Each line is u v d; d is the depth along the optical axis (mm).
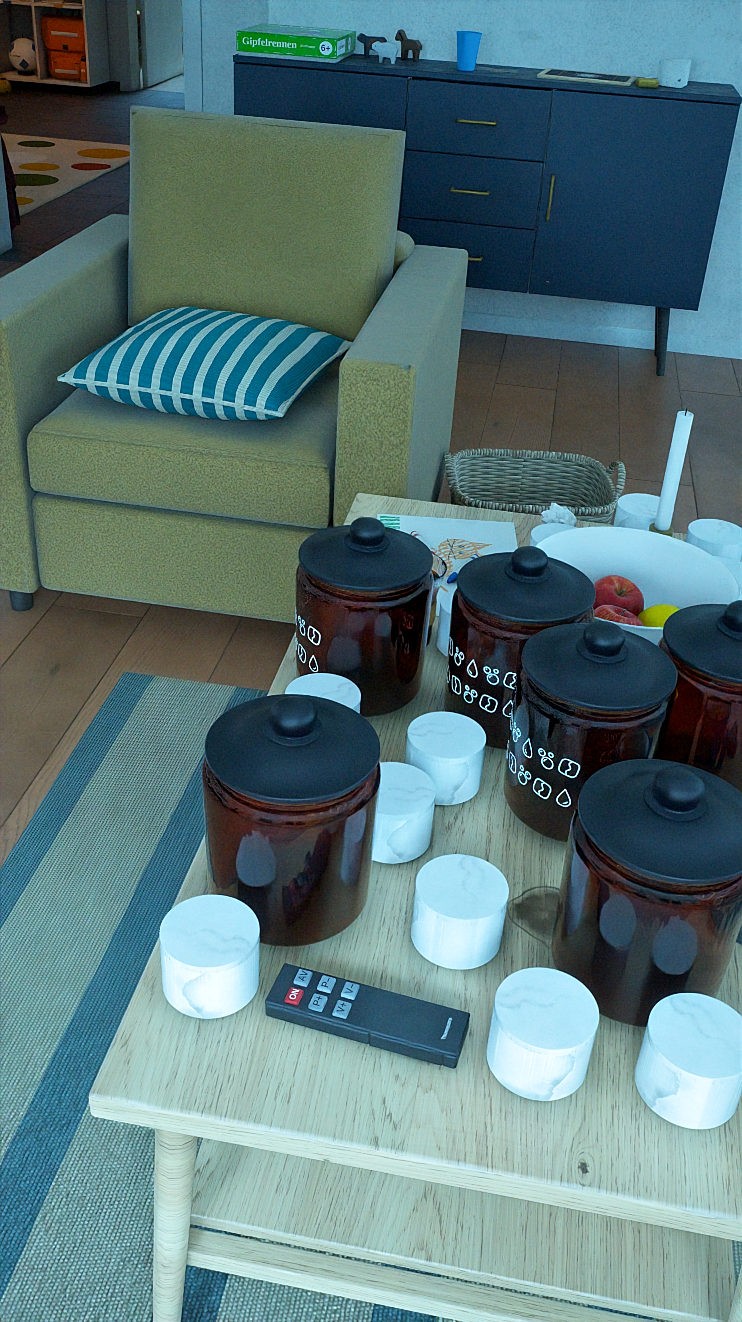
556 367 3789
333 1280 1075
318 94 3458
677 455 1573
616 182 3444
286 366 2094
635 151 3392
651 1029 908
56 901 1667
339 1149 886
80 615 2334
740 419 3482
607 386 3662
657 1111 914
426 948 1031
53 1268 1225
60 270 2246
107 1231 1262
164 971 967
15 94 8006
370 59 3551
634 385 3685
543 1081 907
